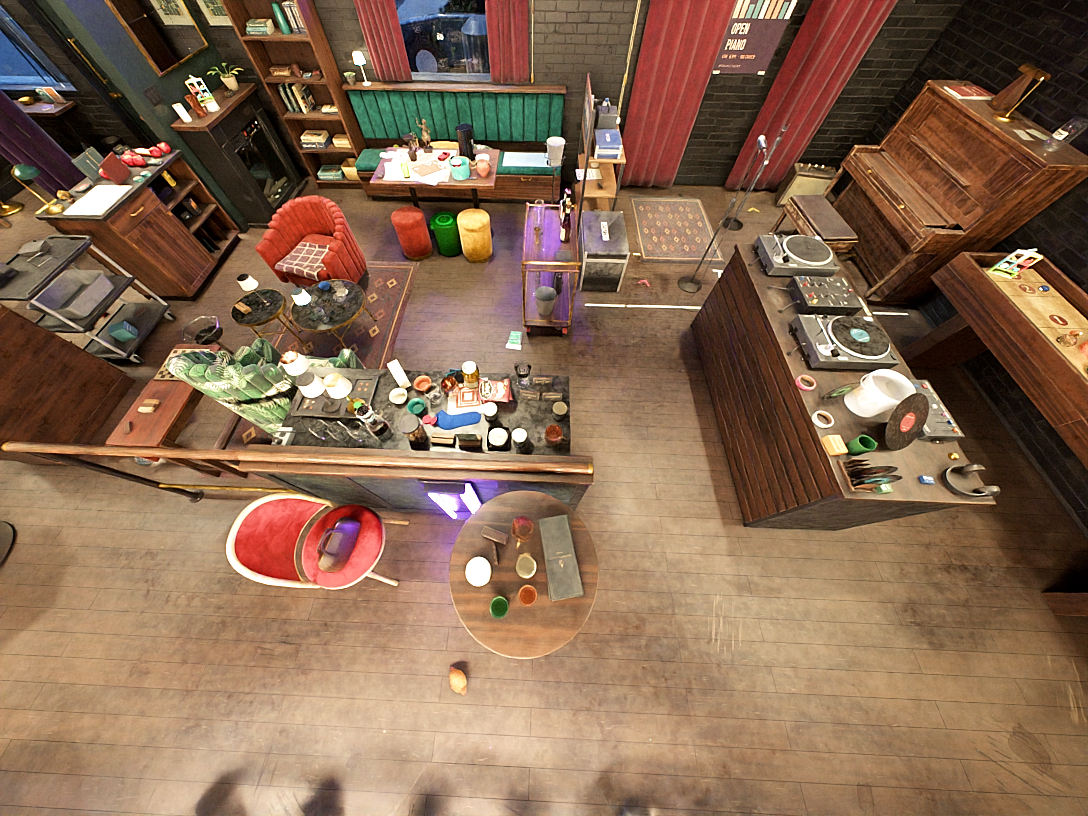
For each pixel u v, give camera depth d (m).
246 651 2.010
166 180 3.308
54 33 3.603
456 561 1.314
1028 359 2.220
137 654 2.002
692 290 3.545
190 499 2.450
